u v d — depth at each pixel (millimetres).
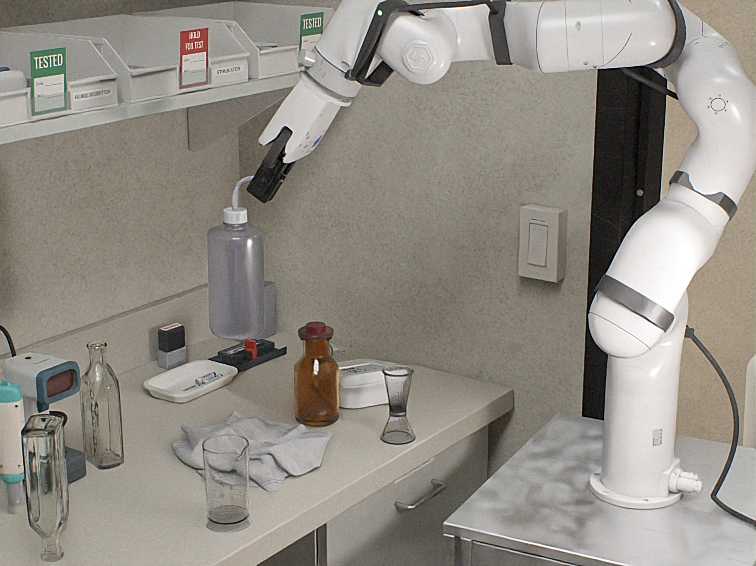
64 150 2178
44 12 2098
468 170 2236
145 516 1828
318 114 1667
